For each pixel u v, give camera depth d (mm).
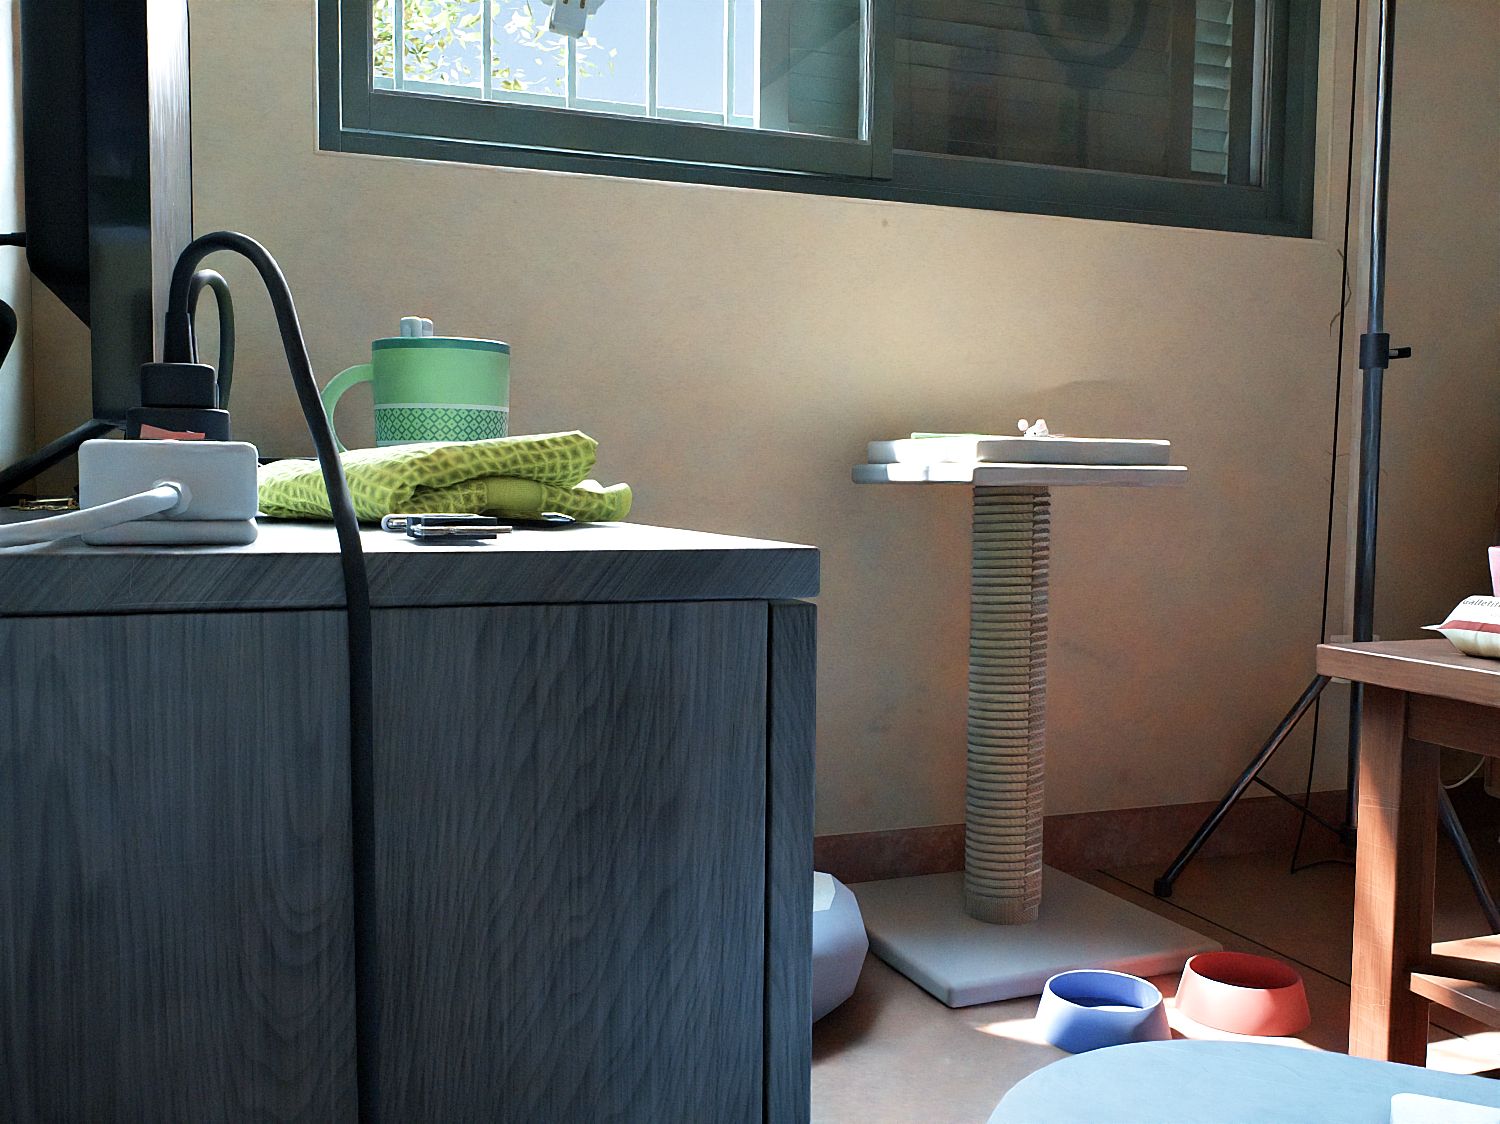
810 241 1805
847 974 1412
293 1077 423
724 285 1767
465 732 434
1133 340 1991
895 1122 1215
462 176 1642
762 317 1788
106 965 402
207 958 412
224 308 646
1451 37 2162
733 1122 476
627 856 456
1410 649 1278
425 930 434
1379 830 1285
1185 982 1479
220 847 411
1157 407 2013
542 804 445
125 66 661
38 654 390
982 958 1556
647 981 462
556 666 443
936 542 1899
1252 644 2104
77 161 758
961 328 1891
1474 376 2226
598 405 1719
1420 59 2144
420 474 598
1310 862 2067
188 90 1303
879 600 1874
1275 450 2095
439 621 429
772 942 479
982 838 1677
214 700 408
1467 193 2195
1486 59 2191
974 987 1483
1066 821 1993
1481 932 1749
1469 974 1263
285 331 464
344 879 424
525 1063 449
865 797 1887
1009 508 1636
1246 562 2089
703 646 461
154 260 720
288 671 414
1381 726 1281
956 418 1898
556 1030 452
